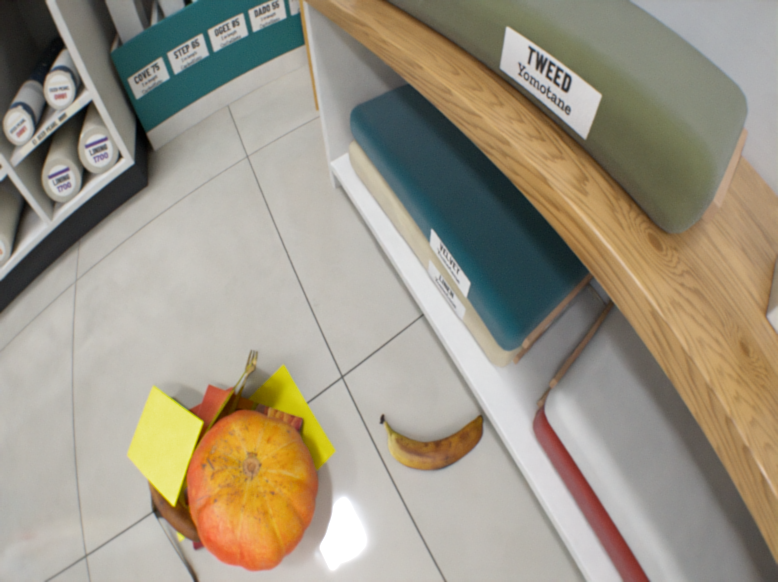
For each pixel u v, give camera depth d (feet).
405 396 1.734
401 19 1.063
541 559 1.302
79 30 1.661
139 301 2.090
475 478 1.516
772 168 0.642
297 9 3.034
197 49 2.674
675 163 0.466
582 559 1.105
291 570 1.346
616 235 0.575
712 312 0.479
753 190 0.651
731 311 0.475
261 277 2.131
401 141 1.738
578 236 0.629
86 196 2.196
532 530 1.371
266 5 2.824
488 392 1.493
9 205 1.925
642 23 0.692
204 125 3.081
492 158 0.789
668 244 0.561
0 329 2.021
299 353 1.872
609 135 0.580
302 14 2.355
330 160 2.281
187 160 2.819
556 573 1.260
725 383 0.411
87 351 1.906
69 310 2.084
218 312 2.020
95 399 1.736
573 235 0.641
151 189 2.675
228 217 2.411
